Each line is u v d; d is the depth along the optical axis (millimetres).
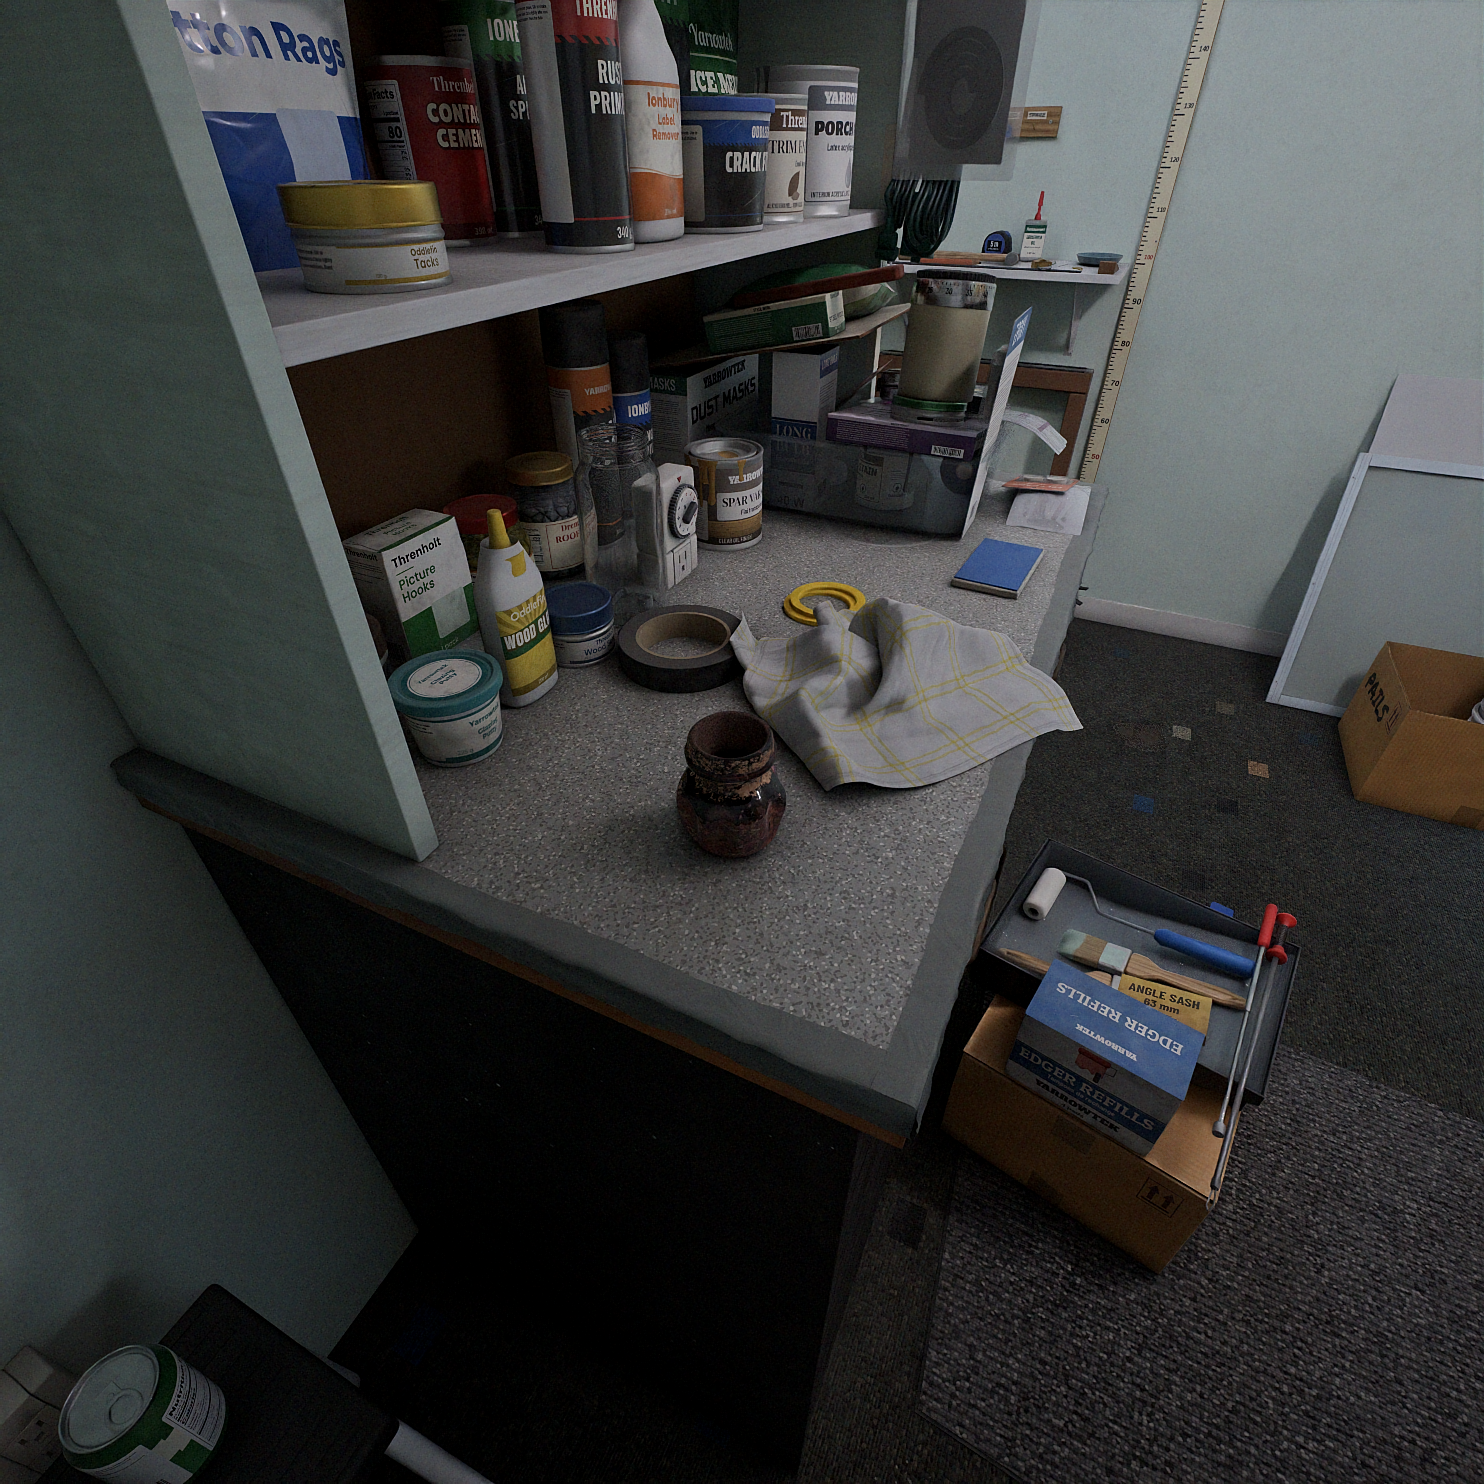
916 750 585
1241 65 1756
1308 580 2248
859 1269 1086
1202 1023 1062
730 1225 591
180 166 283
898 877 485
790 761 577
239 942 729
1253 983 1089
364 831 504
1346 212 1811
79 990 609
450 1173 859
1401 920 1575
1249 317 1987
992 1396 972
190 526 401
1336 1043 1359
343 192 378
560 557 803
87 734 567
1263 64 1741
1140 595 2470
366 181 432
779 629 735
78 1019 614
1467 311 1813
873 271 801
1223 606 2383
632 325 994
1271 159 1817
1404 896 1625
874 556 865
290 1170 864
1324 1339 1018
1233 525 2254
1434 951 1514
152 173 287
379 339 377
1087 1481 910
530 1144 689
